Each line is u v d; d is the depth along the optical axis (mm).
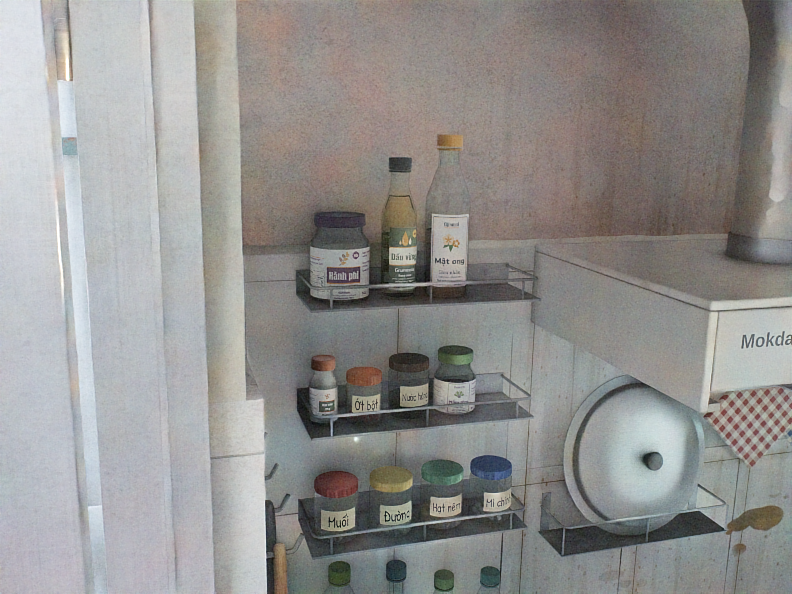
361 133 1240
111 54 473
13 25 418
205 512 552
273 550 721
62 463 474
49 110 432
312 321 1268
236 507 597
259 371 1260
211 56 525
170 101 489
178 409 531
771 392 1534
